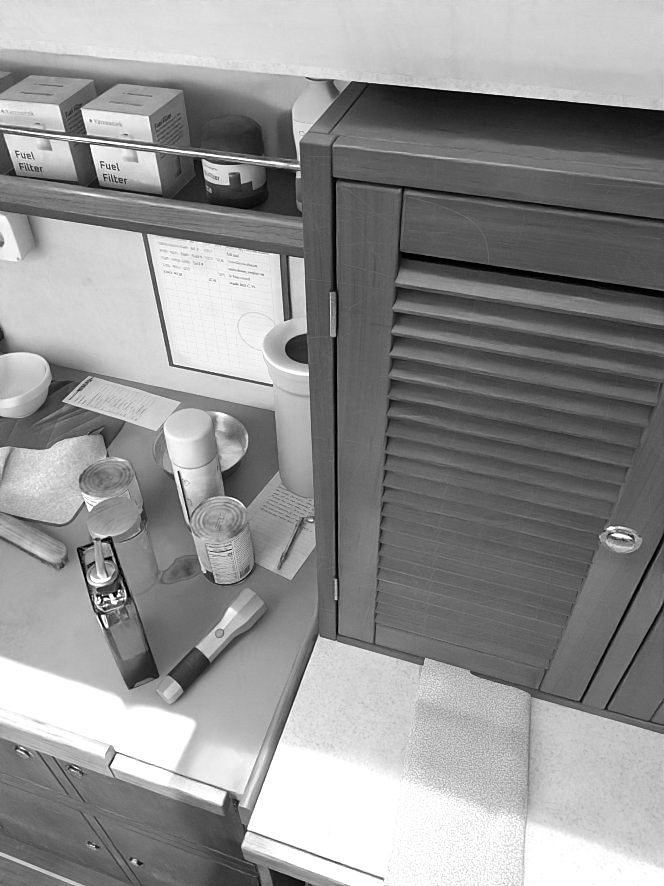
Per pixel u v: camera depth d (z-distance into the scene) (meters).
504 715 0.790
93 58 0.905
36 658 0.901
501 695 0.806
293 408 0.967
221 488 0.996
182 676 0.852
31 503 1.084
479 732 0.778
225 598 0.962
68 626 0.934
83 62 0.913
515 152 0.436
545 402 0.532
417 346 0.541
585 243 0.441
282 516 1.062
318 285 0.523
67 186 0.832
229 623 0.895
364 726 0.793
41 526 1.055
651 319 0.462
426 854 0.693
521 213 0.441
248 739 0.824
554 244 0.447
